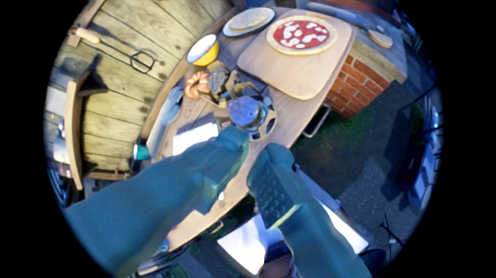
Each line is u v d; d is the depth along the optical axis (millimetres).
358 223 524
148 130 480
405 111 444
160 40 309
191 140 320
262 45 283
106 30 109
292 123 229
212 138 61
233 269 877
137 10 152
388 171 505
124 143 419
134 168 506
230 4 364
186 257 1233
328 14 276
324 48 192
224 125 301
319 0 321
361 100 498
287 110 239
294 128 226
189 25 343
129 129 415
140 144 477
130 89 333
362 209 558
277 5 384
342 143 817
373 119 689
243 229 397
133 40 227
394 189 399
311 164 909
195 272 1067
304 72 219
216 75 271
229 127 59
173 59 404
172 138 395
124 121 377
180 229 303
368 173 631
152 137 415
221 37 410
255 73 272
